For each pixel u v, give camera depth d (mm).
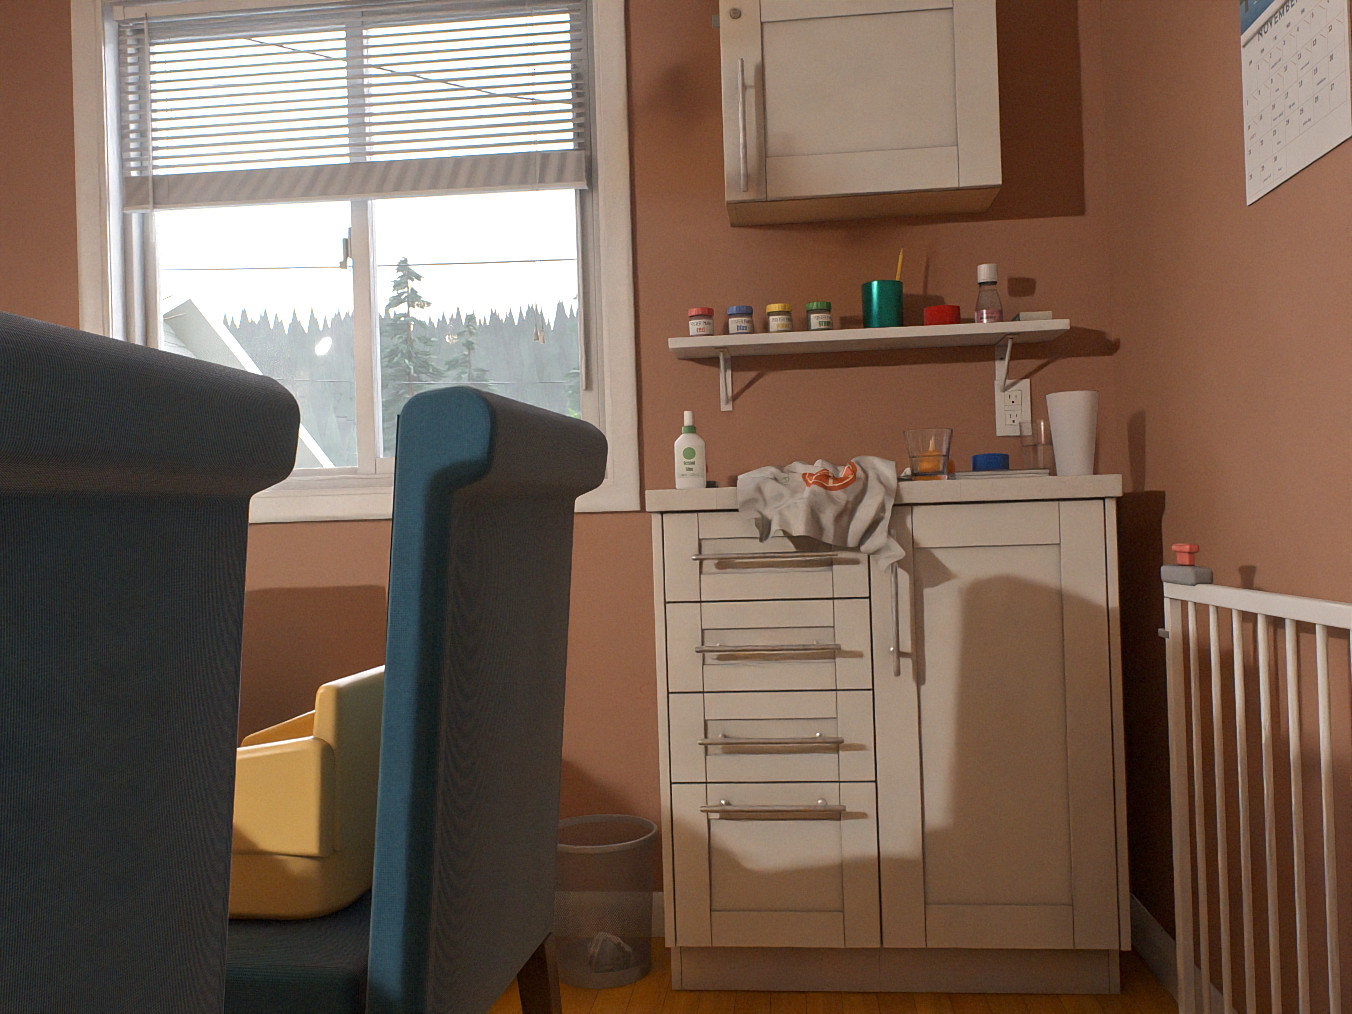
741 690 1992
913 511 1963
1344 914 1370
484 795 1129
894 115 2140
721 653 2002
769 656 1994
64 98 2506
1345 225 1312
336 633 2437
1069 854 1940
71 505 697
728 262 2355
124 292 2539
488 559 1115
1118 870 1926
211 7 2475
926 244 2314
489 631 1122
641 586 2370
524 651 1230
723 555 1954
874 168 2137
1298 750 1285
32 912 666
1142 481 2110
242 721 2457
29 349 600
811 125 2156
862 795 1969
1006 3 2300
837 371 2331
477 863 1120
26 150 2515
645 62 2375
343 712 1139
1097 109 2281
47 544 673
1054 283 2288
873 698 1989
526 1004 1413
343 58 2451
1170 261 1916
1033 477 1930
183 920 837
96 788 722
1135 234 2103
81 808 707
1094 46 2282
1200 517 1813
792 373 2341
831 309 2245
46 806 673
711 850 2002
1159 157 1955
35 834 665
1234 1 1611
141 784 771
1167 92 1903
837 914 1973
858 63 2148
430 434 1022
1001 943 1944
